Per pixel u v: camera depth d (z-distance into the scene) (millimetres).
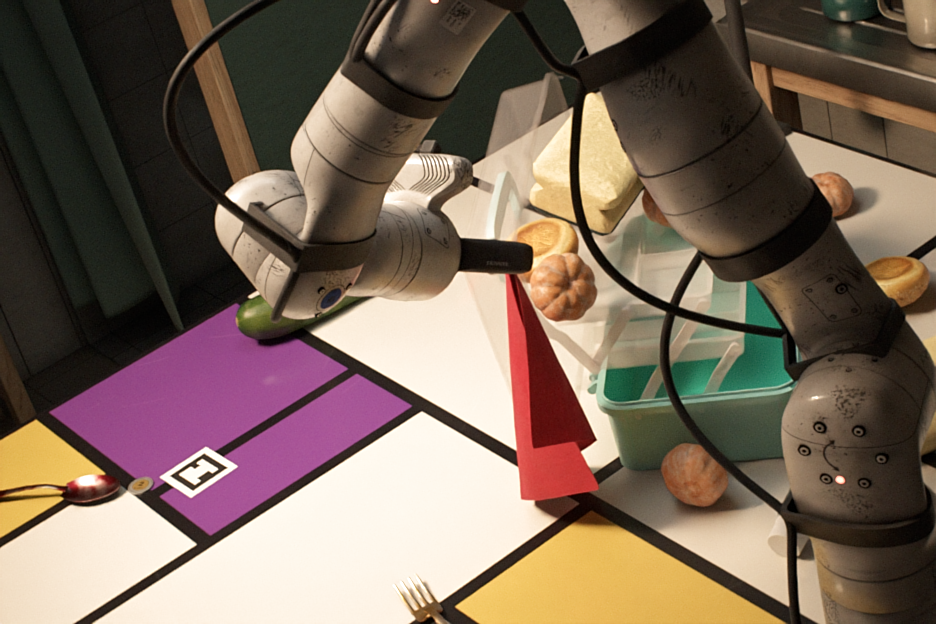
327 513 1802
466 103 2956
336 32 2761
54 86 3332
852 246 1985
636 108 1191
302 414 1948
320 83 2771
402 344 2016
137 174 3771
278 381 2008
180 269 3905
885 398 1240
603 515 1712
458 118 2955
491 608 1641
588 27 1211
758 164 1192
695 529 1669
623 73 1190
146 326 3835
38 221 3668
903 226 1995
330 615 1679
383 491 1811
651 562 1646
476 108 2972
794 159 1219
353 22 2774
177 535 1824
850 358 1267
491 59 2960
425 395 1928
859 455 1253
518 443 1689
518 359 1628
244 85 2690
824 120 3257
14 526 1894
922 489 1269
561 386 1628
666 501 1709
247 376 2029
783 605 1567
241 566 1764
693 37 1185
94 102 3201
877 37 2249
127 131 3726
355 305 2101
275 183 1297
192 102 3798
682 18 1178
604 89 1214
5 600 1798
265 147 2746
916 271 1851
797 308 1290
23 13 3253
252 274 1293
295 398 1975
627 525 1693
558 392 1622
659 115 1182
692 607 1589
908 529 1281
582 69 1202
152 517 1857
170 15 3706
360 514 1790
